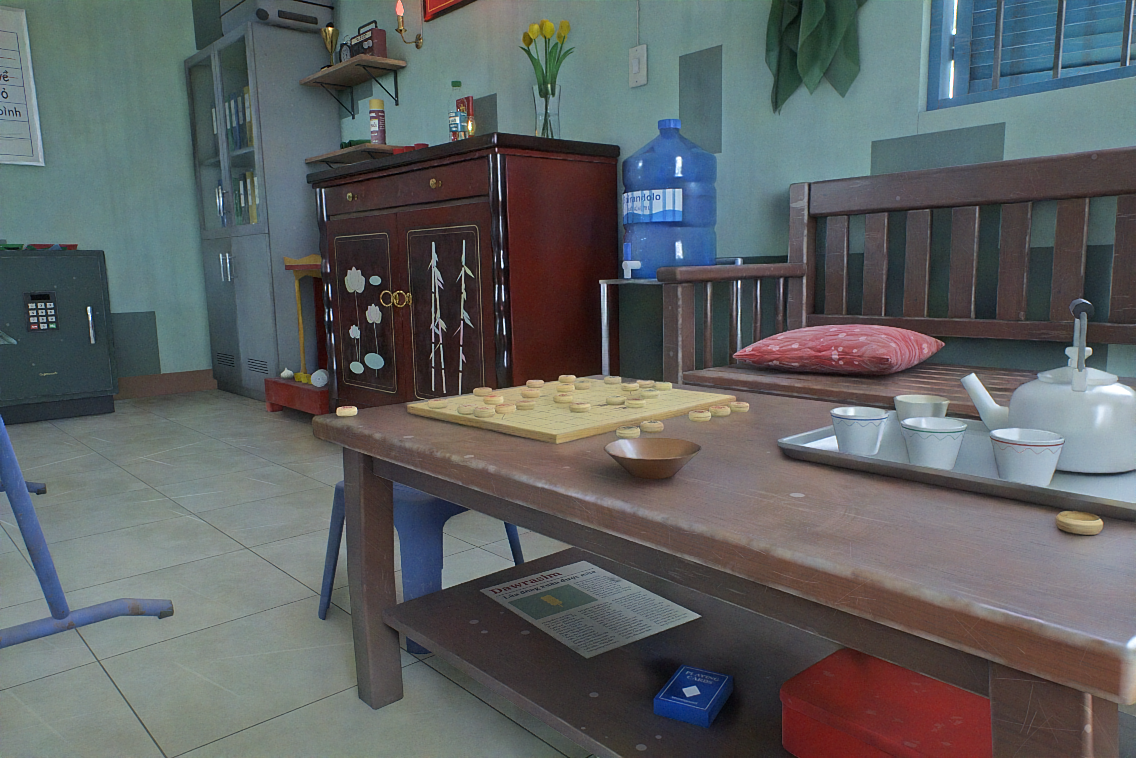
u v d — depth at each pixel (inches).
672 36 98.30
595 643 44.43
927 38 77.30
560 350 103.56
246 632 60.68
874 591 22.15
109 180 169.80
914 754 29.88
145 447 126.25
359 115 156.78
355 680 53.14
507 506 37.89
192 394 180.02
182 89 177.30
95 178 168.16
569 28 104.69
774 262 90.97
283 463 113.36
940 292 77.73
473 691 51.35
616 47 105.26
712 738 35.56
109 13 167.48
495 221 96.23
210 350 185.58
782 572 24.32
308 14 153.95
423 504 56.90
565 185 101.71
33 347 147.86
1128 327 64.11
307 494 97.35
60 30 162.39
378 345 121.77
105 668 55.94
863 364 64.77
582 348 106.02
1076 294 66.67
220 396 176.13
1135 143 65.35
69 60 163.71
